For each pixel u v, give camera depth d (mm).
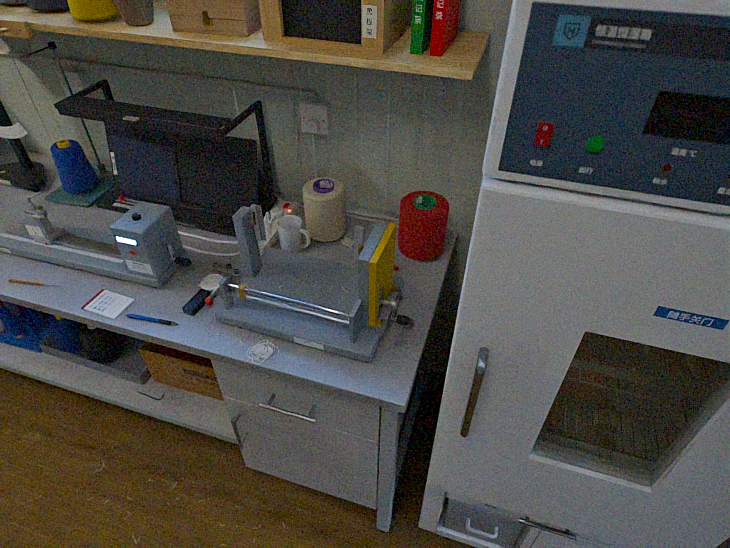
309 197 1337
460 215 1471
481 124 1273
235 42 1066
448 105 1268
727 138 531
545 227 662
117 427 1868
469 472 1130
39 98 1703
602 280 687
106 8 1159
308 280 1265
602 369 978
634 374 960
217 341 1153
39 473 1731
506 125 600
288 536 1576
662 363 1058
